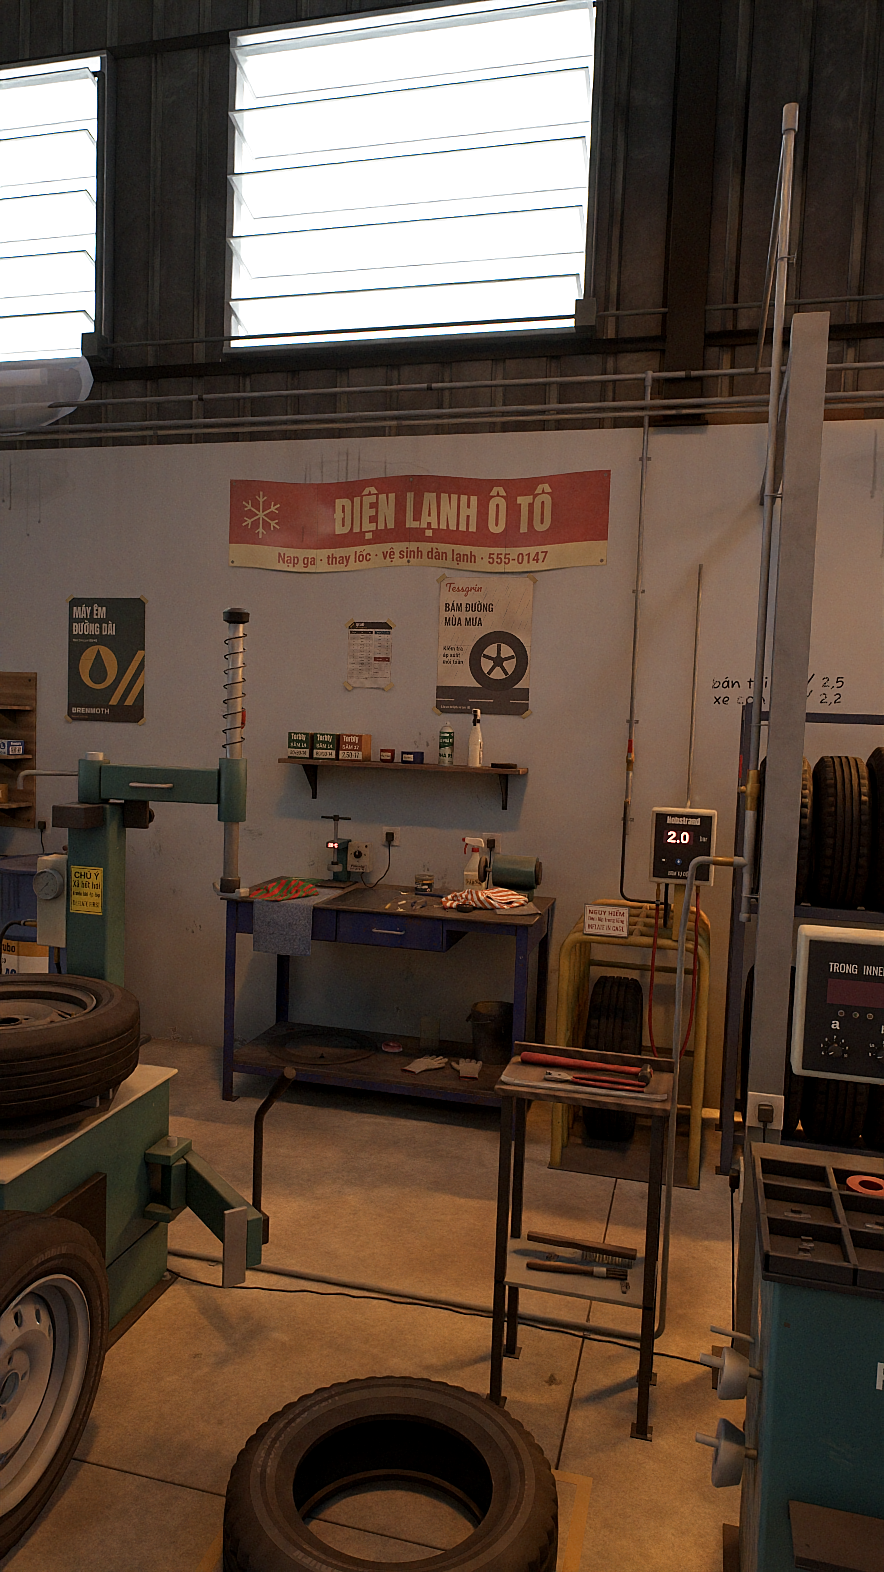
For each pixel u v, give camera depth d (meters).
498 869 4.301
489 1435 2.083
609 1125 3.874
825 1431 1.572
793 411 2.414
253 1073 4.267
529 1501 1.897
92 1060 2.382
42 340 4.907
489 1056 4.331
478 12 4.440
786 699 2.454
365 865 4.636
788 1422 1.586
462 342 4.662
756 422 4.239
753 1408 1.850
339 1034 4.646
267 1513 1.846
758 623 2.492
